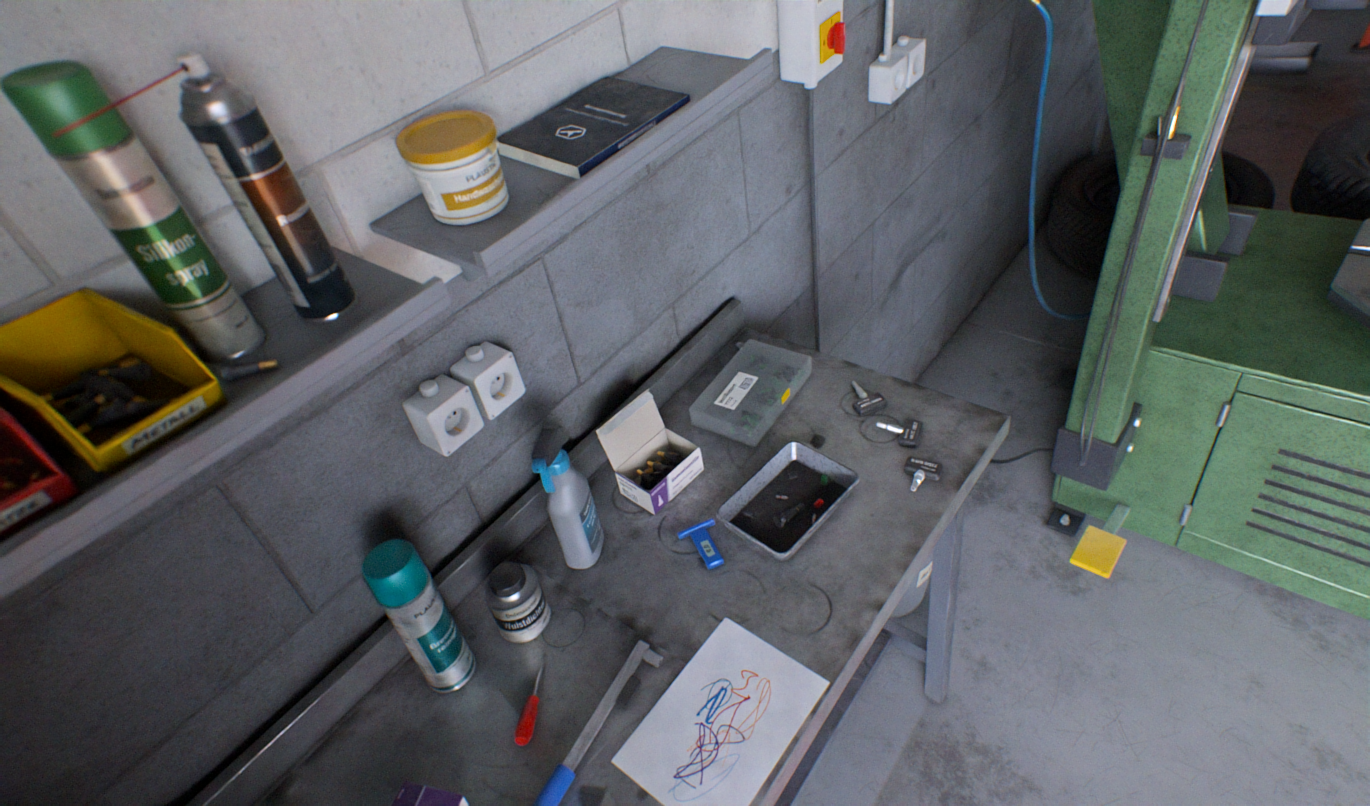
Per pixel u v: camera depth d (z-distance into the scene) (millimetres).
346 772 1111
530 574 1200
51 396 788
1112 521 2105
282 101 888
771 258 1763
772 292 1813
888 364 2511
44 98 669
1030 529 2279
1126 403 1817
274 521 1032
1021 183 2936
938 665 1858
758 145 1590
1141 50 1766
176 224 752
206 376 753
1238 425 1859
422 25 981
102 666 940
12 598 855
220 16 827
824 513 1267
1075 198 3019
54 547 668
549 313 1283
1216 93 1391
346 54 924
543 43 1120
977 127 2443
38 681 899
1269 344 1821
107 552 902
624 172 1019
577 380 1386
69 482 696
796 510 1302
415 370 1119
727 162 1528
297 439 1019
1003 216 2905
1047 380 2682
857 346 2281
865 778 1865
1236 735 1857
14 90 667
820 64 1531
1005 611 2112
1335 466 1795
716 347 1625
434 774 1090
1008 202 2896
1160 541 2169
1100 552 2011
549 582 1280
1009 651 2035
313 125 918
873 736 1927
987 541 2267
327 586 1125
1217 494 1989
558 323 1306
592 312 1362
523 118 1130
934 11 1989
